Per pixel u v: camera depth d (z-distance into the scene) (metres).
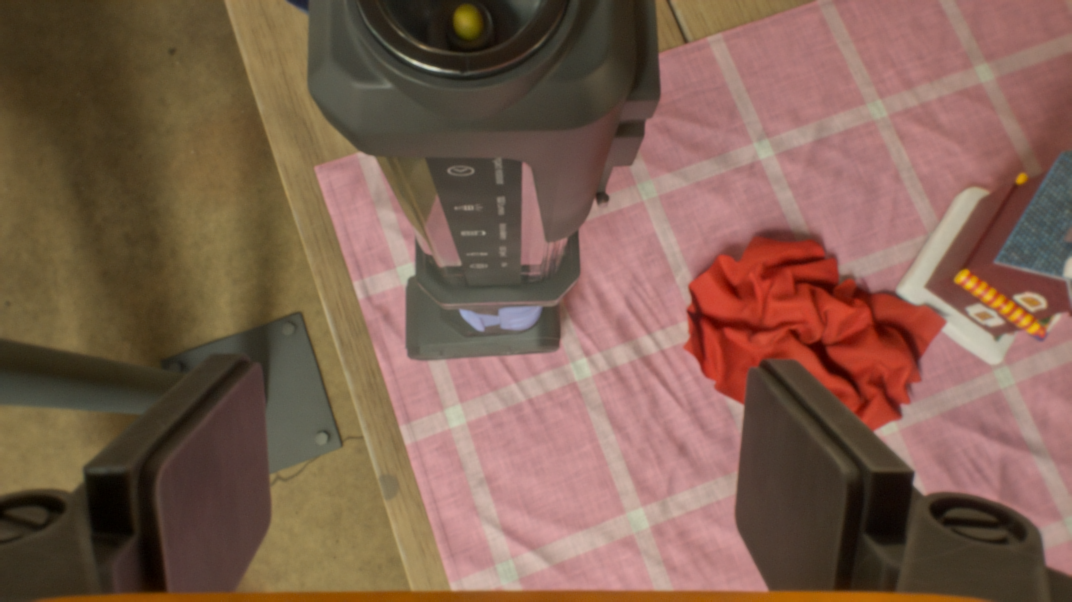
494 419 0.447
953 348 0.463
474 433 0.445
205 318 1.276
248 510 0.115
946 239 0.463
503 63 0.114
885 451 0.090
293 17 0.496
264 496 0.122
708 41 0.499
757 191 0.480
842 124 0.490
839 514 0.089
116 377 0.779
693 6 0.506
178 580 0.090
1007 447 0.452
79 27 1.374
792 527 0.104
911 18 0.507
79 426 1.236
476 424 0.446
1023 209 0.402
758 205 0.478
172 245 1.299
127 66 1.362
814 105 0.492
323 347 1.271
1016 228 0.385
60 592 0.065
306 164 0.477
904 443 0.451
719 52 0.498
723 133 0.487
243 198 1.319
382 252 0.465
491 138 0.130
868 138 0.489
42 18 1.376
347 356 0.454
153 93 1.353
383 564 1.206
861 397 0.451
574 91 0.123
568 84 0.122
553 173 0.148
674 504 0.440
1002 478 0.448
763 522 0.115
